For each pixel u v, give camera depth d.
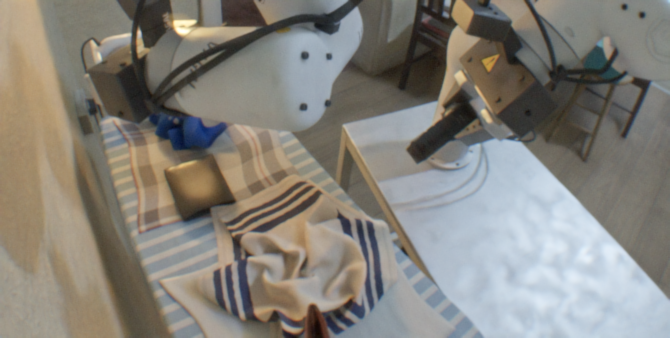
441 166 0.748
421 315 0.444
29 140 0.414
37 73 0.612
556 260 0.532
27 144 0.398
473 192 0.692
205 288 0.461
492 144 0.809
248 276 0.490
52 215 0.388
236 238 0.548
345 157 0.893
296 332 0.397
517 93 0.318
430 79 2.391
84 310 0.329
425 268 0.556
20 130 0.388
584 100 2.158
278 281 0.493
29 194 0.332
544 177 0.710
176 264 0.507
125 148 0.714
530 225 0.608
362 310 0.441
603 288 0.463
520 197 0.670
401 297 0.472
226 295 0.455
